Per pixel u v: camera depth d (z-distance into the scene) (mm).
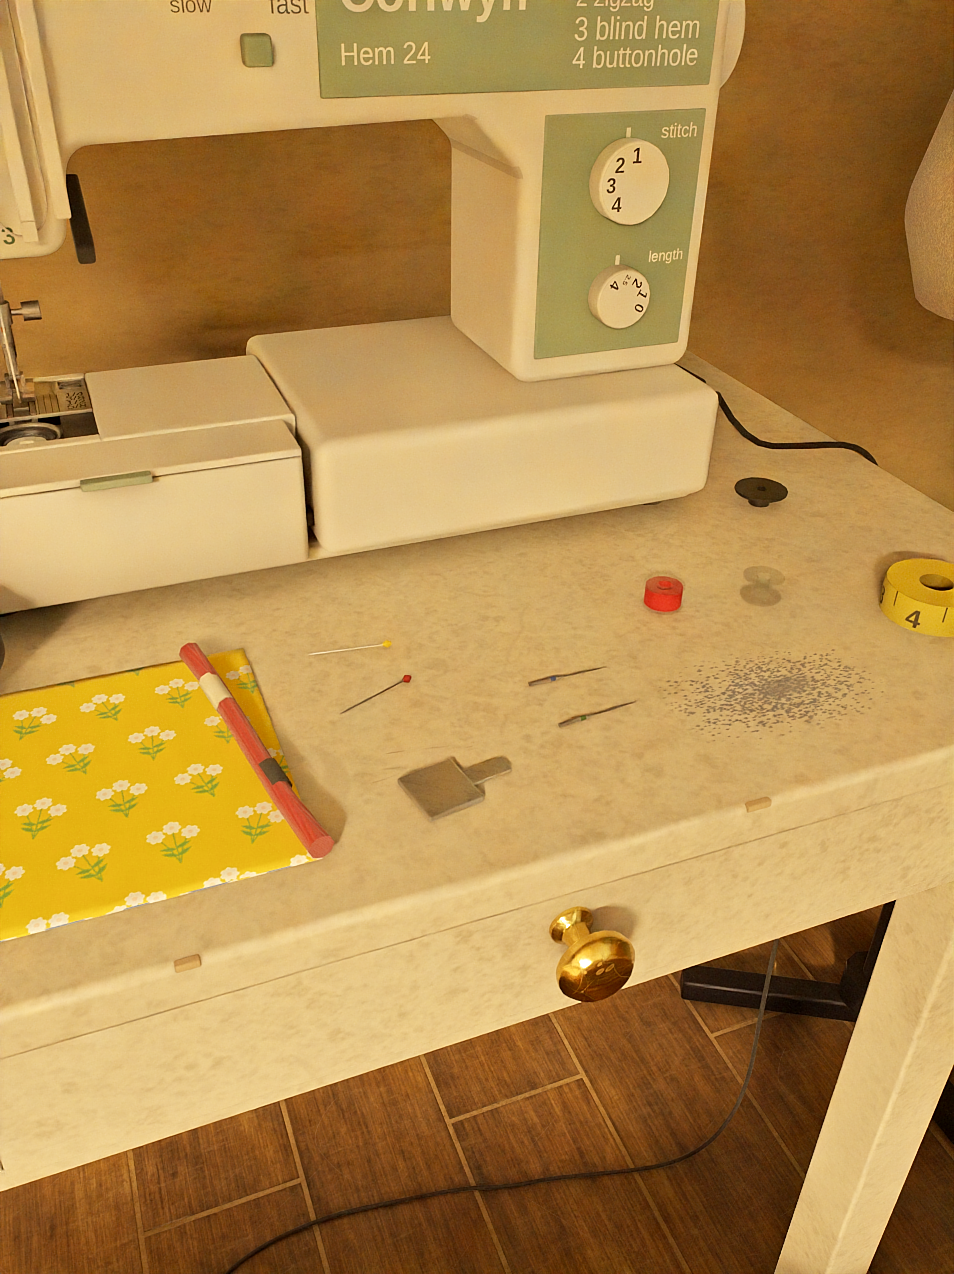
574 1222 1019
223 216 775
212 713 454
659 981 1252
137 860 383
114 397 549
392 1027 451
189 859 384
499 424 534
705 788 421
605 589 545
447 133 575
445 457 530
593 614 525
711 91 523
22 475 472
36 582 487
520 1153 1076
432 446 524
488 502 553
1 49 406
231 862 383
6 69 416
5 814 401
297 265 811
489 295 574
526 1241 1004
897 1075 657
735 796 417
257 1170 1057
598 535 592
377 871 382
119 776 420
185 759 429
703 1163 1070
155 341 802
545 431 543
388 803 411
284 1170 1057
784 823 426
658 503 626
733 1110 1060
